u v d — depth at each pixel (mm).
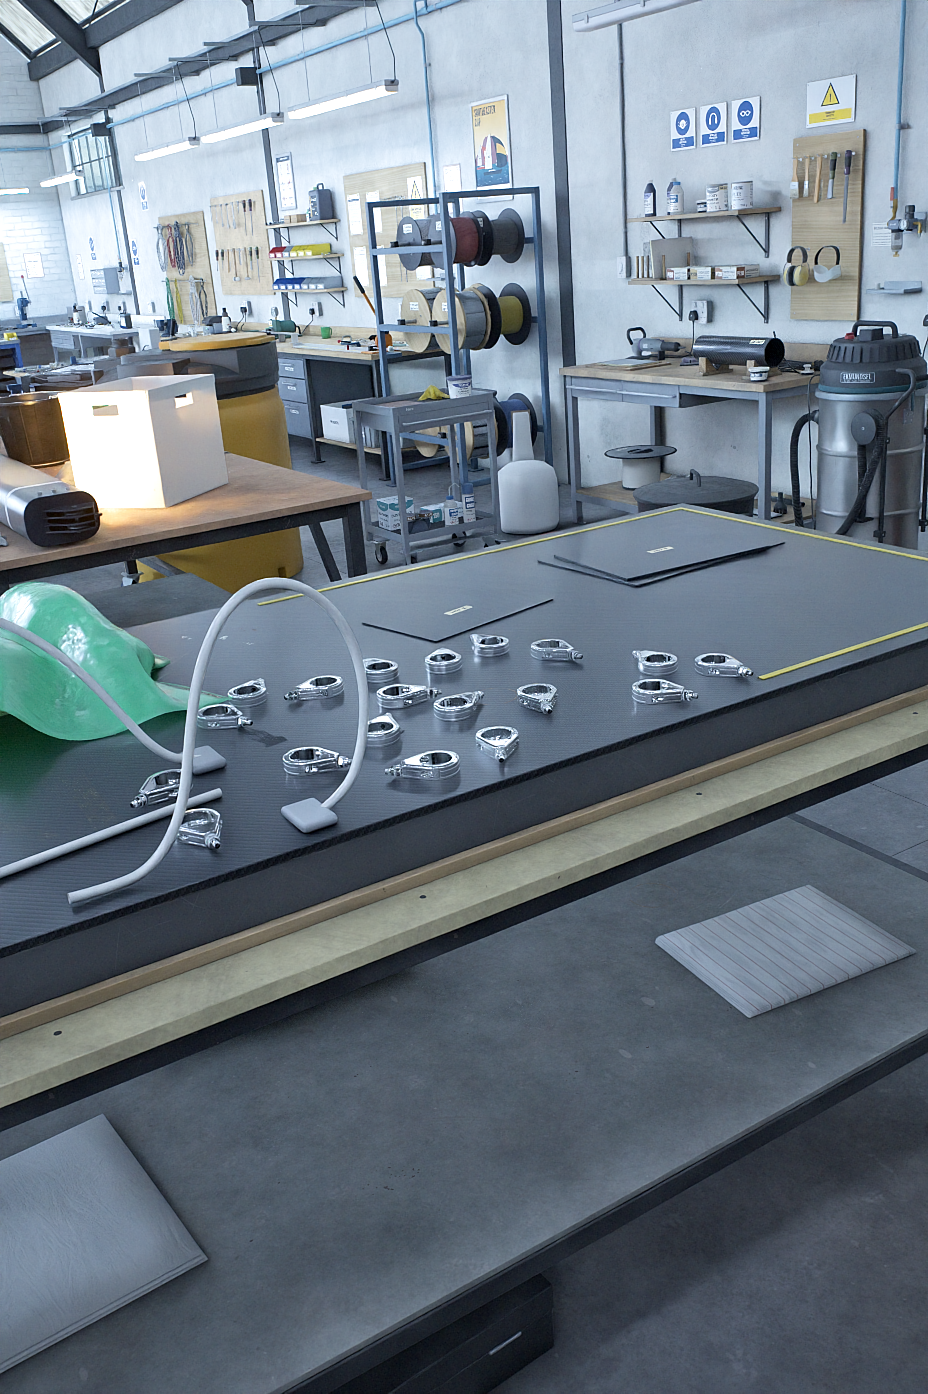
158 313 14614
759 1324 2007
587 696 1853
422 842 1556
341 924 1484
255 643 2224
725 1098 2043
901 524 5517
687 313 7136
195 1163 1992
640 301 7450
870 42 5695
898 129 5639
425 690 1876
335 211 10370
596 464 8206
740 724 1806
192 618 2405
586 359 8023
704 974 2361
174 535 3687
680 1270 2121
